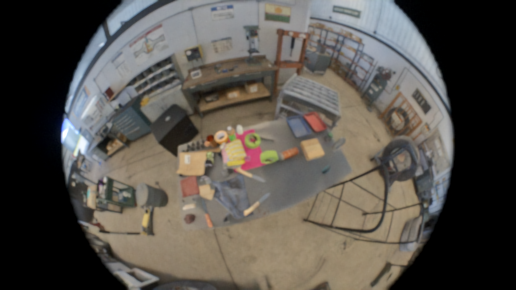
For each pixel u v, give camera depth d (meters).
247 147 0.956
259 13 1.224
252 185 0.793
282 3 1.042
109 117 1.310
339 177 0.798
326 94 1.609
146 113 1.678
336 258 0.859
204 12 0.939
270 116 2.319
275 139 1.001
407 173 0.837
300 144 0.965
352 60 2.812
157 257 0.733
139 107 1.579
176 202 1.385
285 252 1.056
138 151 1.846
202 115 2.277
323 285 0.547
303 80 1.811
